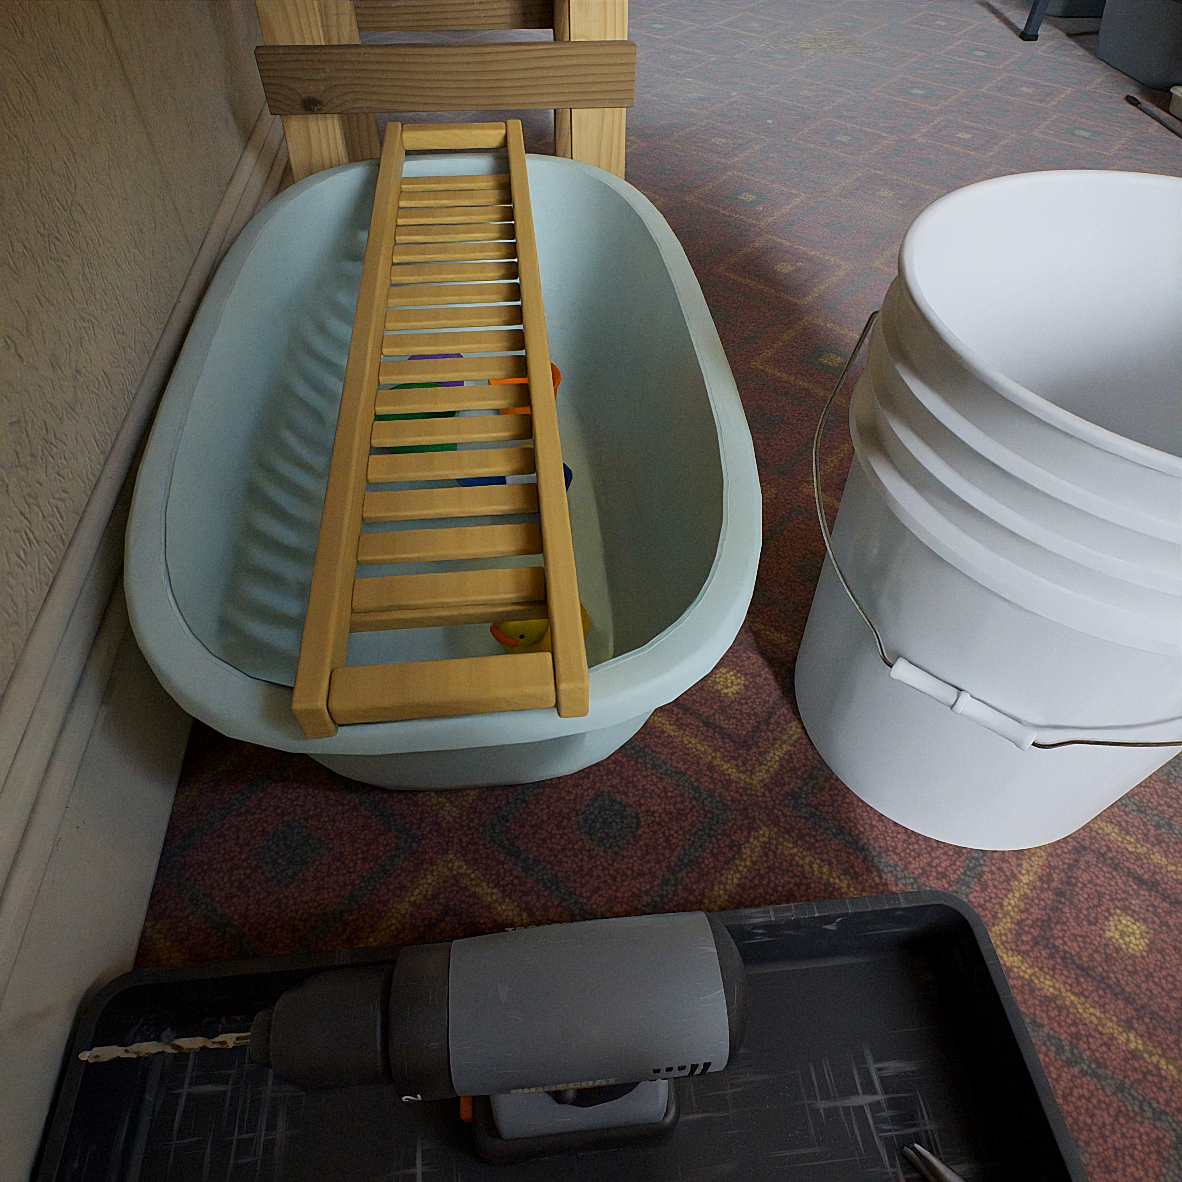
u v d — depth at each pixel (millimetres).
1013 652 425
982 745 490
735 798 616
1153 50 1637
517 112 1524
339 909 557
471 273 686
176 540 502
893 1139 471
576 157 945
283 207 779
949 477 393
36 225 513
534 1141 430
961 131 1499
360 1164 460
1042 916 561
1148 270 516
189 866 574
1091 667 408
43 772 455
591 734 513
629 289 828
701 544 578
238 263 705
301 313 817
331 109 876
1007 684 443
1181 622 368
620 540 781
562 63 865
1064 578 377
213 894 562
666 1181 457
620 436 868
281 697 415
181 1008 488
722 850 589
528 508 502
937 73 1710
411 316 640
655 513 753
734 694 677
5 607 457
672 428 700
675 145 1433
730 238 1207
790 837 596
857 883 574
